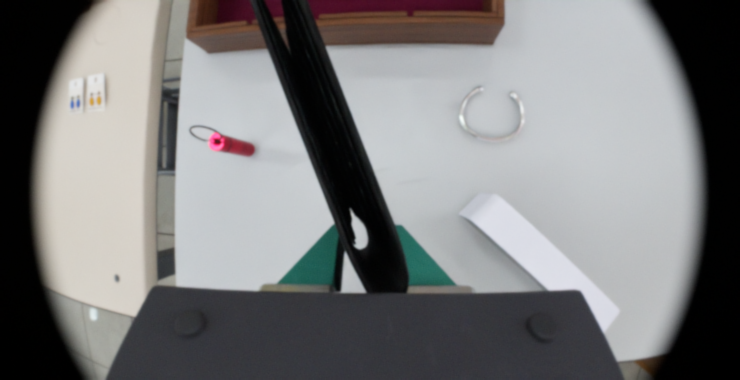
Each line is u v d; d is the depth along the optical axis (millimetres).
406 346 56
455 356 54
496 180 295
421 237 306
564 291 65
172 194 1277
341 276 104
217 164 332
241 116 327
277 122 322
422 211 305
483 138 291
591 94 281
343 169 114
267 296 64
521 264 234
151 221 362
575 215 286
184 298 63
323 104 105
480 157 297
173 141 1230
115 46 350
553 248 232
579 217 286
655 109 272
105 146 353
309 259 103
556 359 53
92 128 356
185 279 341
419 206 305
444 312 62
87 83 357
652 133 273
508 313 61
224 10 322
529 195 292
